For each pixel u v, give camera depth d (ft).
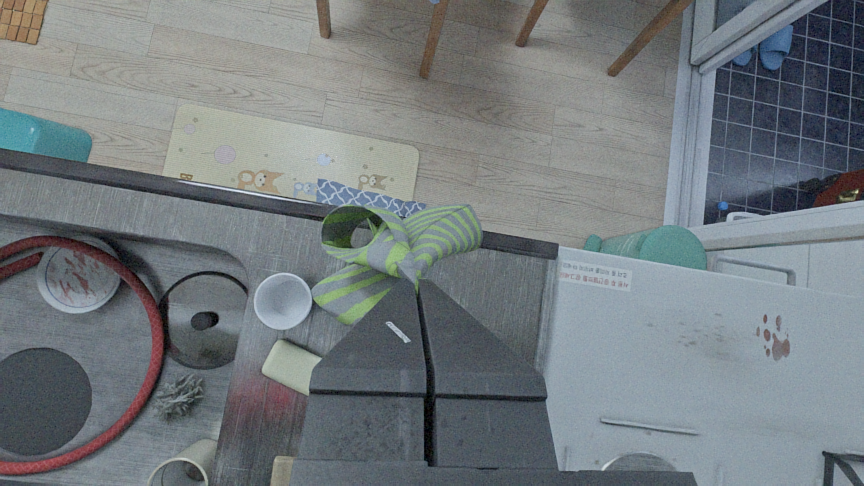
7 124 3.735
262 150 4.501
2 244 2.230
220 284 2.318
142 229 1.729
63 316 2.232
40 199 1.697
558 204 4.854
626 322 1.993
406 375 0.315
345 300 0.925
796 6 3.971
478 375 0.320
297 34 4.702
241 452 1.693
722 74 5.249
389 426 0.296
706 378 2.011
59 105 4.356
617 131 5.020
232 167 4.448
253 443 1.701
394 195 4.610
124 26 4.502
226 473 1.679
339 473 0.263
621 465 1.922
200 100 4.518
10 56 4.347
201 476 2.216
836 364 2.093
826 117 5.358
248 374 1.723
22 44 4.371
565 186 4.884
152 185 1.731
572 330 1.960
